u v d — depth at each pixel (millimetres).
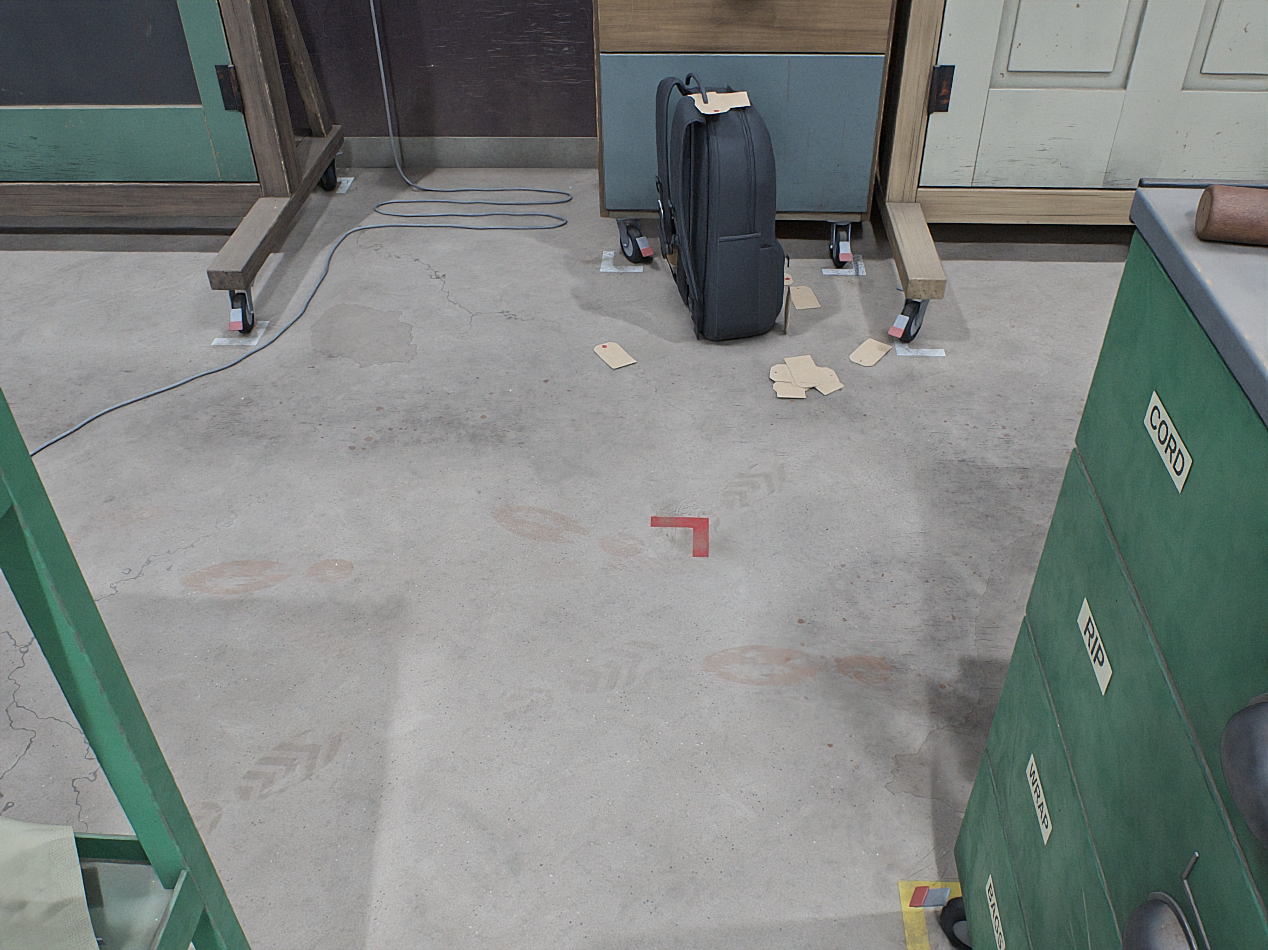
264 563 1695
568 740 1428
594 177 2759
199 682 1513
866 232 2505
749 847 1303
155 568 1691
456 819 1339
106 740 638
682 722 1447
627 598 1624
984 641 1546
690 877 1274
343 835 1324
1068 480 832
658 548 1706
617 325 2213
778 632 1567
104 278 2407
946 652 1532
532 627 1583
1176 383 648
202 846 742
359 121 2761
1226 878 571
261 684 1509
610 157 2245
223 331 2225
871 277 2345
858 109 2154
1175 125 2150
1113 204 2258
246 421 1984
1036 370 2064
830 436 1918
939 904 1169
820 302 2268
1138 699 692
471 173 2792
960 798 1349
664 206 2131
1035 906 881
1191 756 616
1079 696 797
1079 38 2063
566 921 1235
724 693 1483
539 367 2101
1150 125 2152
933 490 1801
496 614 1604
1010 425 1933
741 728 1438
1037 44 2074
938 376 2054
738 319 2096
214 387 2070
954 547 1695
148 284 2382
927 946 1203
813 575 1654
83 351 2177
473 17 2587
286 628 1589
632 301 2284
